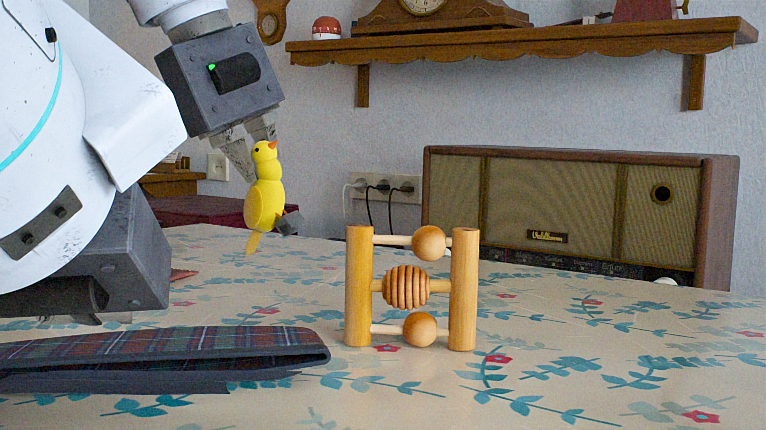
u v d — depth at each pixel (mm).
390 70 1852
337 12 1931
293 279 953
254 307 804
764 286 1412
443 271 1030
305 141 2027
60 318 398
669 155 1163
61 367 576
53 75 237
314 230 2035
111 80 274
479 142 1728
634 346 693
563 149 1342
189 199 1952
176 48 642
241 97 681
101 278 350
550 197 1280
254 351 551
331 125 1972
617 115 1543
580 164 1244
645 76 1504
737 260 1435
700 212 1132
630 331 745
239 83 672
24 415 499
